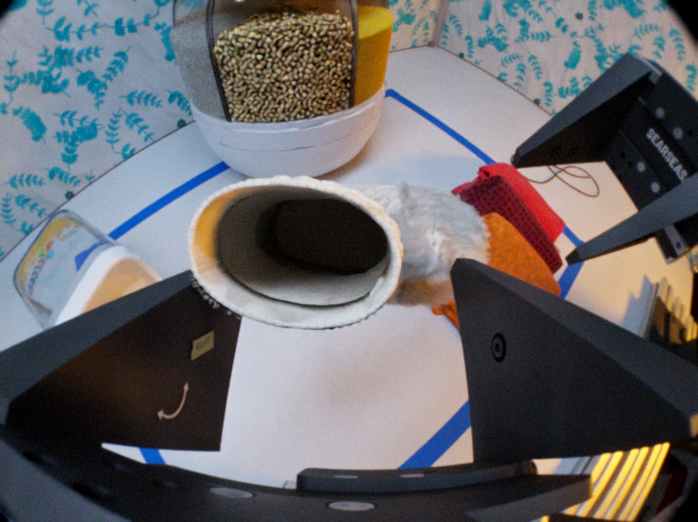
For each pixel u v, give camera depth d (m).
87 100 0.341
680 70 0.256
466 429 0.294
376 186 0.138
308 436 0.290
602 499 0.203
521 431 0.053
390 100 0.586
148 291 0.061
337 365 0.330
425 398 0.313
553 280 0.342
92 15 0.241
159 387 0.051
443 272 0.115
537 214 0.381
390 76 0.645
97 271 0.219
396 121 0.547
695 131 0.060
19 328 0.309
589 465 0.235
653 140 0.090
